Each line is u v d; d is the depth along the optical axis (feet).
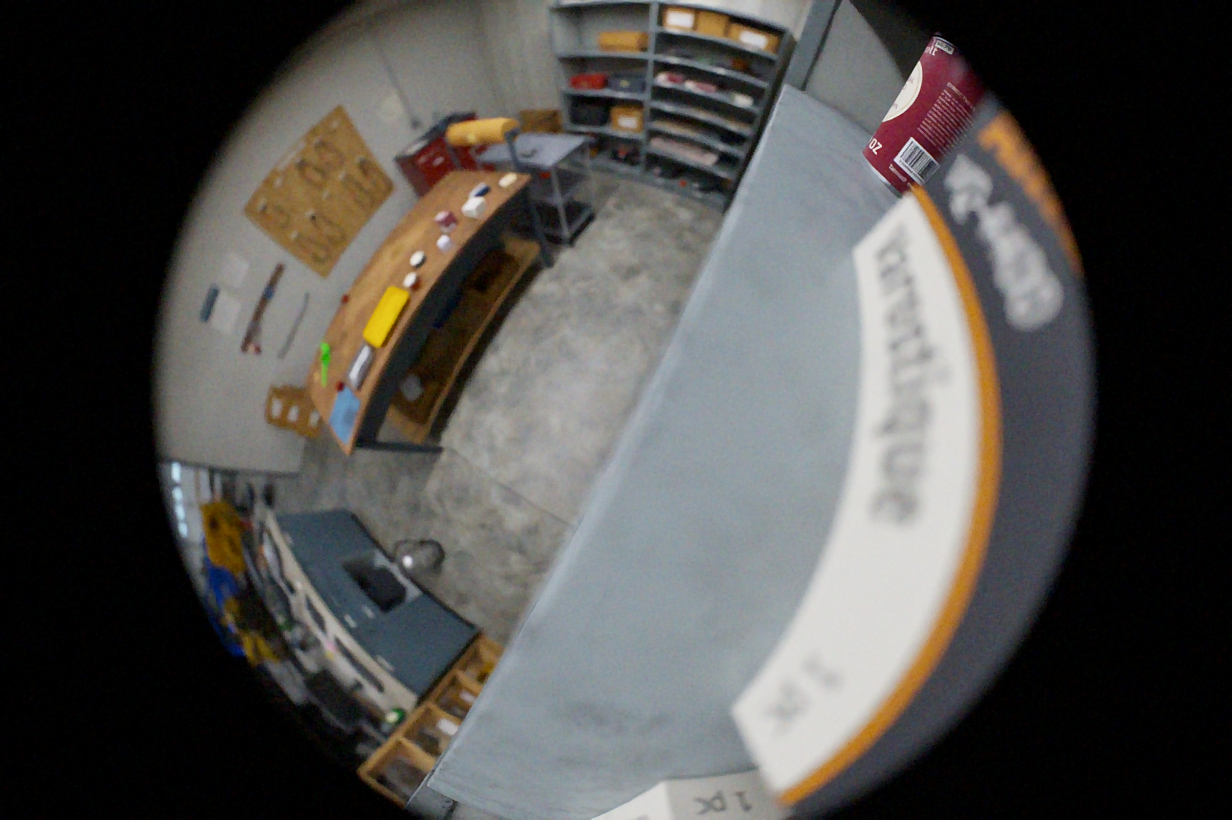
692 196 7.269
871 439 0.164
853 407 0.193
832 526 0.169
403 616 3.154
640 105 5.269
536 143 4.438
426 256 3.420
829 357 0.204
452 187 3.880
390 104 2.761
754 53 2.471
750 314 0.210
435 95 3.823
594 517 0.174
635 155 6.970
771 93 3.507
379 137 3.401
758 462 0.183
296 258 3.146
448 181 3.955
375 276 3.373
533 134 4.547
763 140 0.304
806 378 0.199
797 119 0.366
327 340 3.084
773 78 2.762
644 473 0.181
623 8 1.986
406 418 4.953
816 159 0.302
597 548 0.168
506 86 5.367
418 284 3.199
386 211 5.613
